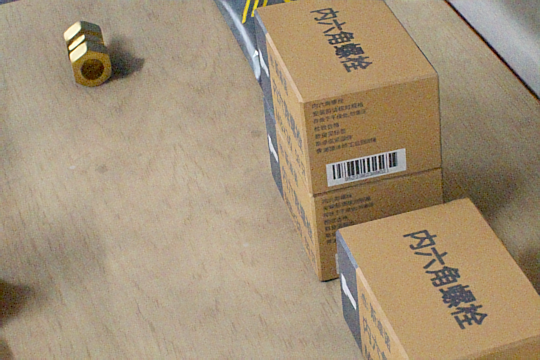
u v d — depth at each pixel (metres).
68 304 0.655
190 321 0.635
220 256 0.679
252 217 0.707
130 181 0.750
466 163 0.732
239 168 0.751
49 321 0.644
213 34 0.905
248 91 0.828
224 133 0.786
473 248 0.573
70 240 0.704
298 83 0.604
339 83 0.600
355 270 0.571
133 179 0.752
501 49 0.851
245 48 0.863
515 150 0.739
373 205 0.633
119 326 0.636
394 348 0.529
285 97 0.631
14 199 0.746
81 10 0.965
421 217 0.597
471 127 0.765
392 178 0.628
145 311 0.645
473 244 0.575
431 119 0.613
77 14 0.959
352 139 0.609
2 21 0.964
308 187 0.619
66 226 0.716
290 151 0.652
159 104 0.825
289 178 0.675
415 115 0.610
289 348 0.610
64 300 0.658
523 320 0.527
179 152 0.772
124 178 0.753
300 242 0.683
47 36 0.932
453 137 0.757
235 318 0.633
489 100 0.790
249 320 0.631
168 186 0.741
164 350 0.617
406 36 0.635
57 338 0.632
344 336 0.614
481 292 0.545
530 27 0.790
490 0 0.849
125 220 0.716
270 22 0.663
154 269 0.674
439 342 0.521
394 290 0.553
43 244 0.703
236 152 0.766
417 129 0.614
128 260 0.683
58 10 0.970
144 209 0.724
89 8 0.966
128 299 0.654
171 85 0.846
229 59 0.869
